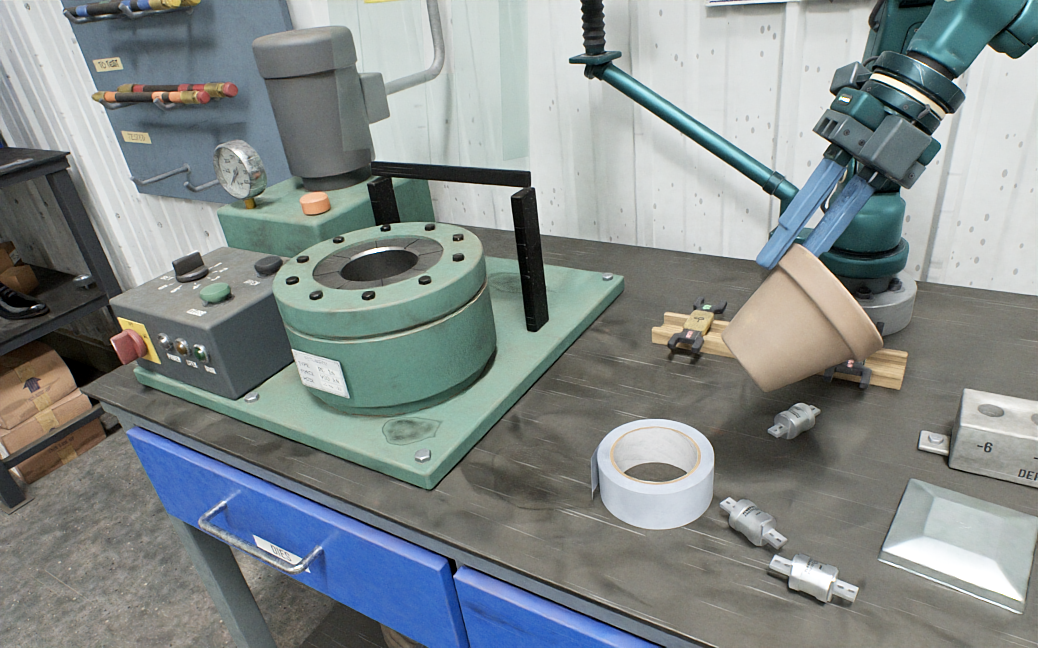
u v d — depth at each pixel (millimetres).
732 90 1022
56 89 1968
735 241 1142
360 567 775
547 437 768
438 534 658
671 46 1039
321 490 734
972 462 642
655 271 1101
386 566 739
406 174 918
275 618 1650
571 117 1184
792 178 1043
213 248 1969
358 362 741
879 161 500
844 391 781
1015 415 630
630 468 709
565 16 1100
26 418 2175
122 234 2204
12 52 2010
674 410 785
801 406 720
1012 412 634
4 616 1742
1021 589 521
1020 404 643
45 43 1898
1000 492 626
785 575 574
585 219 1273
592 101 1145
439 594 709
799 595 556
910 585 552
